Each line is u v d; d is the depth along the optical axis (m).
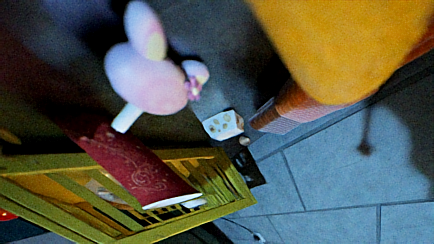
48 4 0.066
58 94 0.105
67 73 0.094
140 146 0.153
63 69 0.091
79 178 0.226
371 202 0.329
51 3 0.066
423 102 0.188
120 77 0.090
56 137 0.144
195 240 0.965
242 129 0.211
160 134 0.193
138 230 0.213
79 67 0.093
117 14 0.075
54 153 0.153
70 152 0.161
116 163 0.143
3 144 0.134
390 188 0.287
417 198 0.277
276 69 0.142
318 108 0.170
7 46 0.075
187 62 0.107
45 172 0.152
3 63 0.080
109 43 0.085
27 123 0.120
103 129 0.133
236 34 0.101
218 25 0.093
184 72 0.109
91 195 0.177
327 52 0.053
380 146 0.244
